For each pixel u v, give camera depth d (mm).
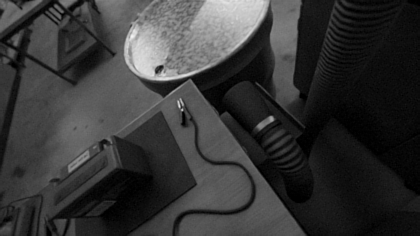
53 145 2062
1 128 2474
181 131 418
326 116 470
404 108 635
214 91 643
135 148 396
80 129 2020
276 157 420
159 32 765
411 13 457
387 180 924
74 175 324
